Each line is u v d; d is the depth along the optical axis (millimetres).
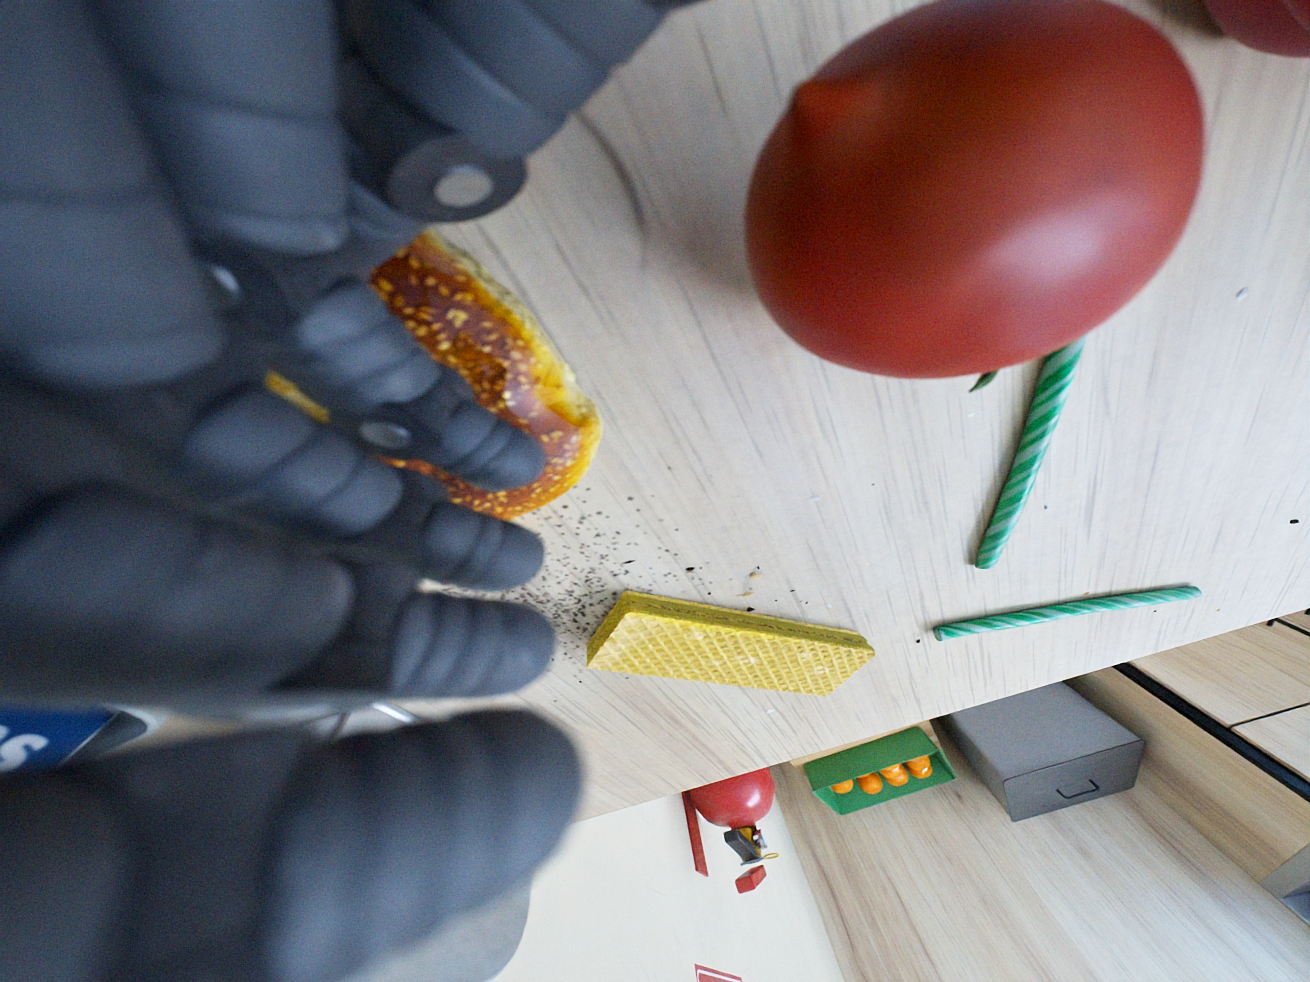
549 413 97
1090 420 144
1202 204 111
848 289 58
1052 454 150
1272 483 174
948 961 1122
